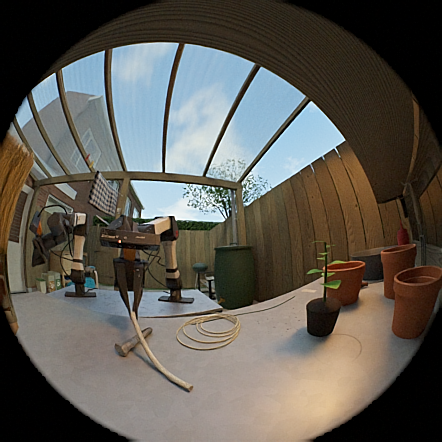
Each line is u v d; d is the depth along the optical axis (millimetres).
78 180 1188
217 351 156
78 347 57
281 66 52
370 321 90
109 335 133
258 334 199
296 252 1119
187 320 273
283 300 363
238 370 106
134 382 55
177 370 101
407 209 168
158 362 102
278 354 127
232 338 195
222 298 1327
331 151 717
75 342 61
